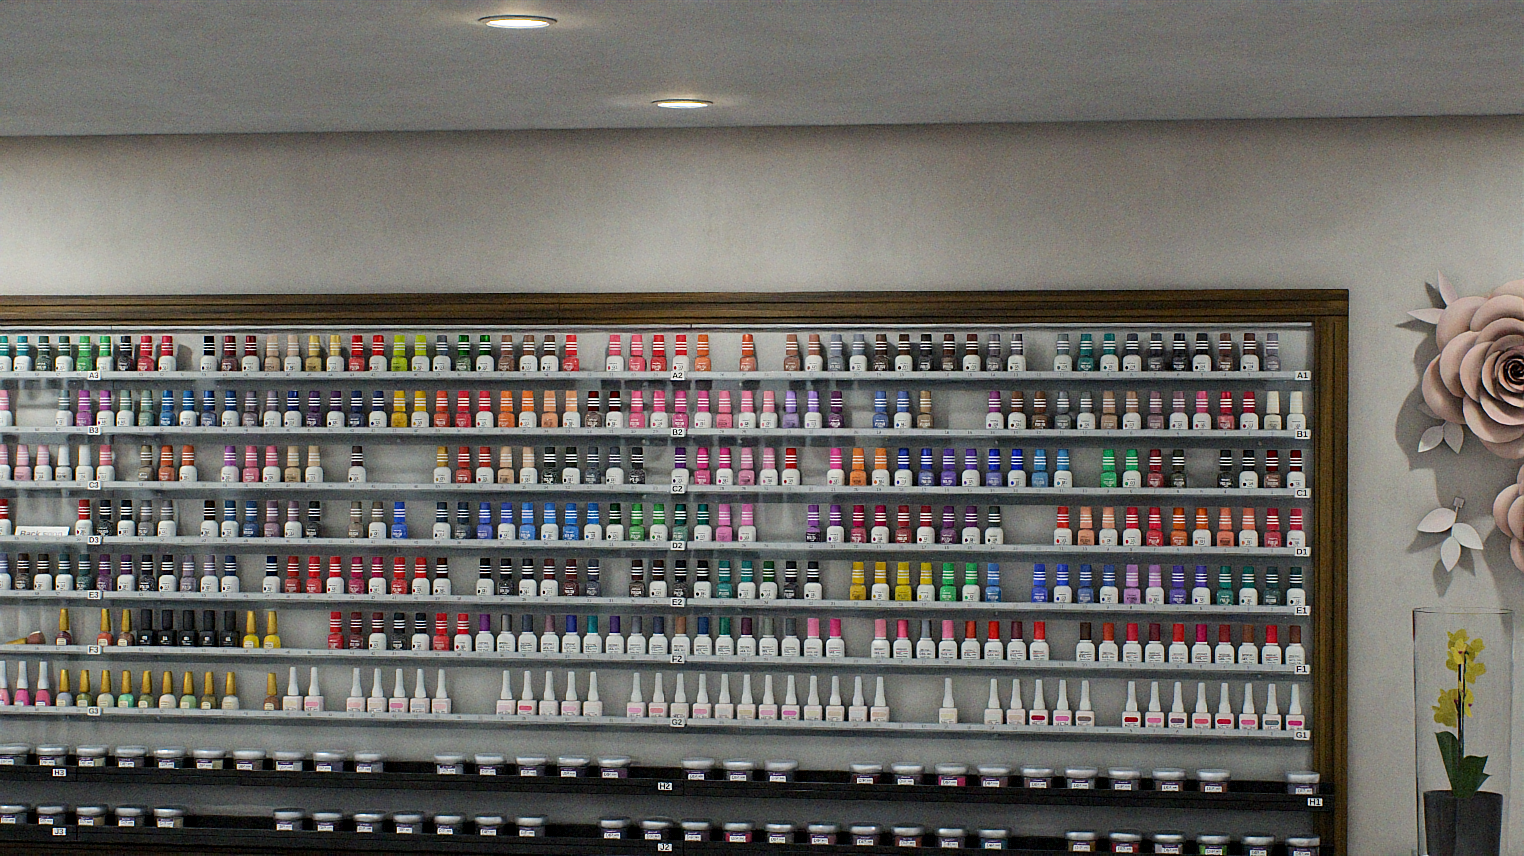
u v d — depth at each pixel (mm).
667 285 4949
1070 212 4836
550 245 4982
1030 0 3376
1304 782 4686
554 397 4949
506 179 4994
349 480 5001
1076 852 4733
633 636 4923
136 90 4372
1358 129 4758
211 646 5042
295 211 5057
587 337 4965
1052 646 4838
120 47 3843
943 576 4838
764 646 4884
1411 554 4749
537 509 4981
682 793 4840
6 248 5144
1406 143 4745
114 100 4517
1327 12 3480
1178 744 4805
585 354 4965
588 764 4902
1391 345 4752
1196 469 4797
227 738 5076
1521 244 4716
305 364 5048
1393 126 4748
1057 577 4809
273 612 5031
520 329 4984
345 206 5042
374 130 5002
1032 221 4846
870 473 4886
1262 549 4732
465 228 5007
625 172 4960
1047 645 4813
